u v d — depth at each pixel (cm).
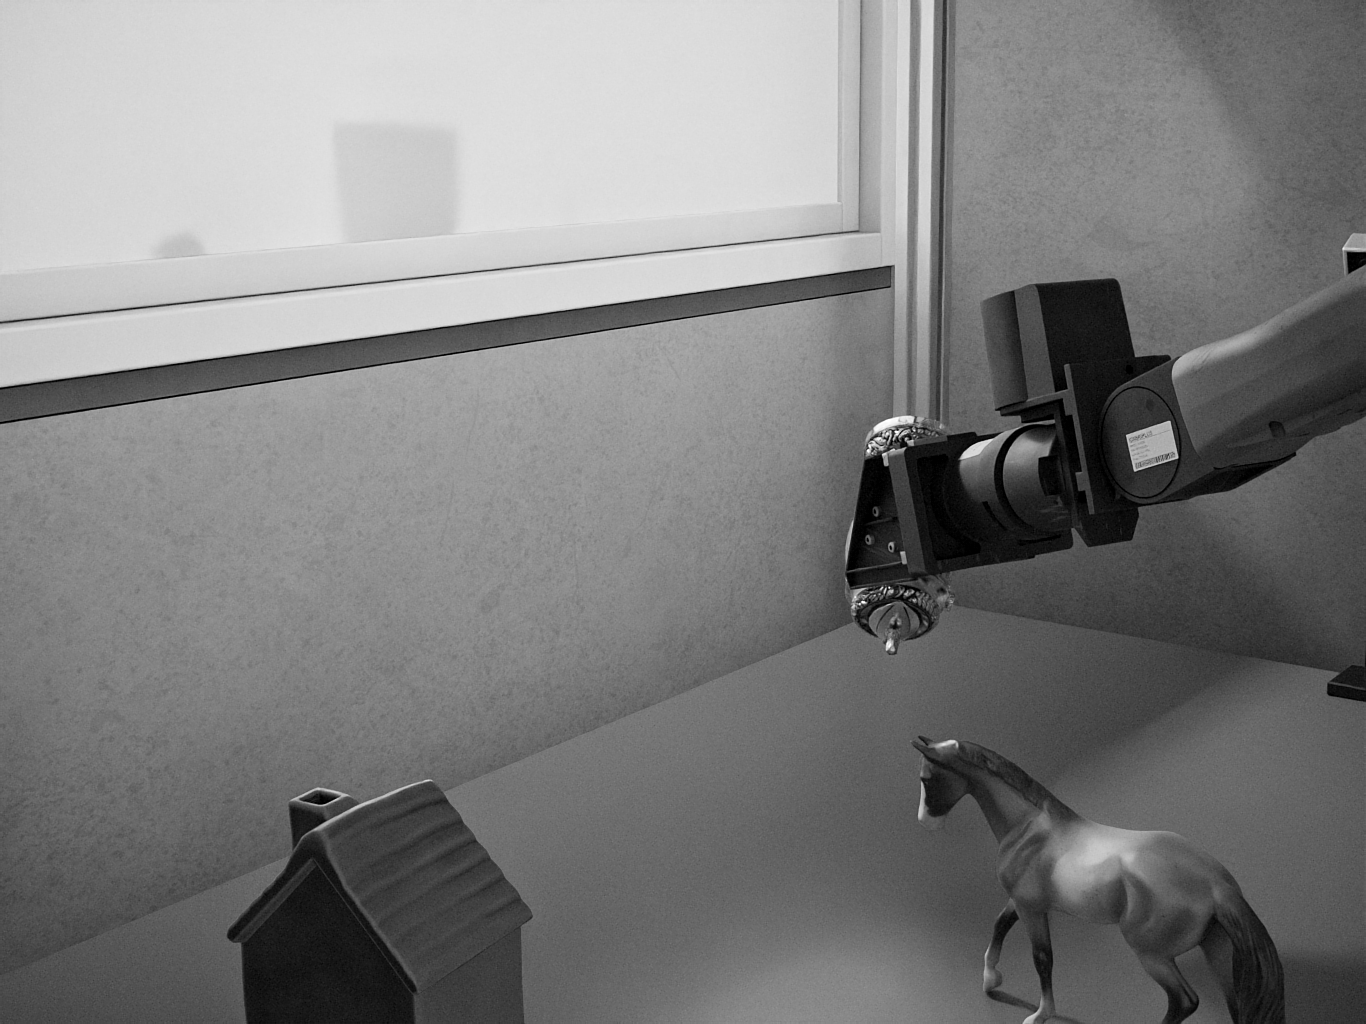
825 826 124.3
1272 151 162.0
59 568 113.9
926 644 166.3
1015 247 179.6
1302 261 162.1
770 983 102.0
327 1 127.4
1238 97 163.1
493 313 139.6
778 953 105.7
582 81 149.0
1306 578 167.1
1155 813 125.8
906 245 170.8
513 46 142.3
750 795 130.1
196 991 102.1
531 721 150.9
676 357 159.9
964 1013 98.3
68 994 101.9
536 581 149.2
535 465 147.3
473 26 138.7
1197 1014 97.9
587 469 152.4
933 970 103.3
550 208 147.9
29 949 115.6
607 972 103.6
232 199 123.2
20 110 110.2
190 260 120.3
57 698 114.9
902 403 174.2
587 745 140.9
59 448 112.8
